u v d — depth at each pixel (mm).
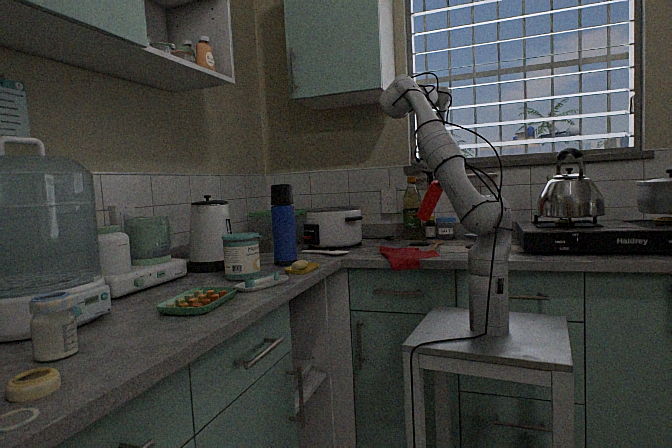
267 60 2130
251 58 2091
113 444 608
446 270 1376
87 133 1217
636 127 1665
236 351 909
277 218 1365
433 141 1075
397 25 1904
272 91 2136
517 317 1124
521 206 1799
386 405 1486
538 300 1292
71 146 1169
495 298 990
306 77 1751
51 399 539
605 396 1255
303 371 1384
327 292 1524
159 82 1400
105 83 1279
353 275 1484
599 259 1222
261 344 1010
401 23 1897
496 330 996
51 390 557
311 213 1672
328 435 1508
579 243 1270
